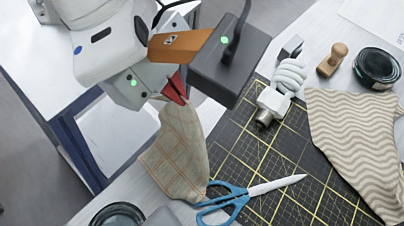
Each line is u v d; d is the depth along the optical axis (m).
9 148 1.406
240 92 0.241
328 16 0.768
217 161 0.524
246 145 0.545
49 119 0.532
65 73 0.591
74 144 0.659
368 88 0.641
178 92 0.398
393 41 0.729
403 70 0.678
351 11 0.784
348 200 0.499
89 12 0.291
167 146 0.534
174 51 0.293
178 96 0.396
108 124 1.264
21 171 1.349
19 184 1.316
